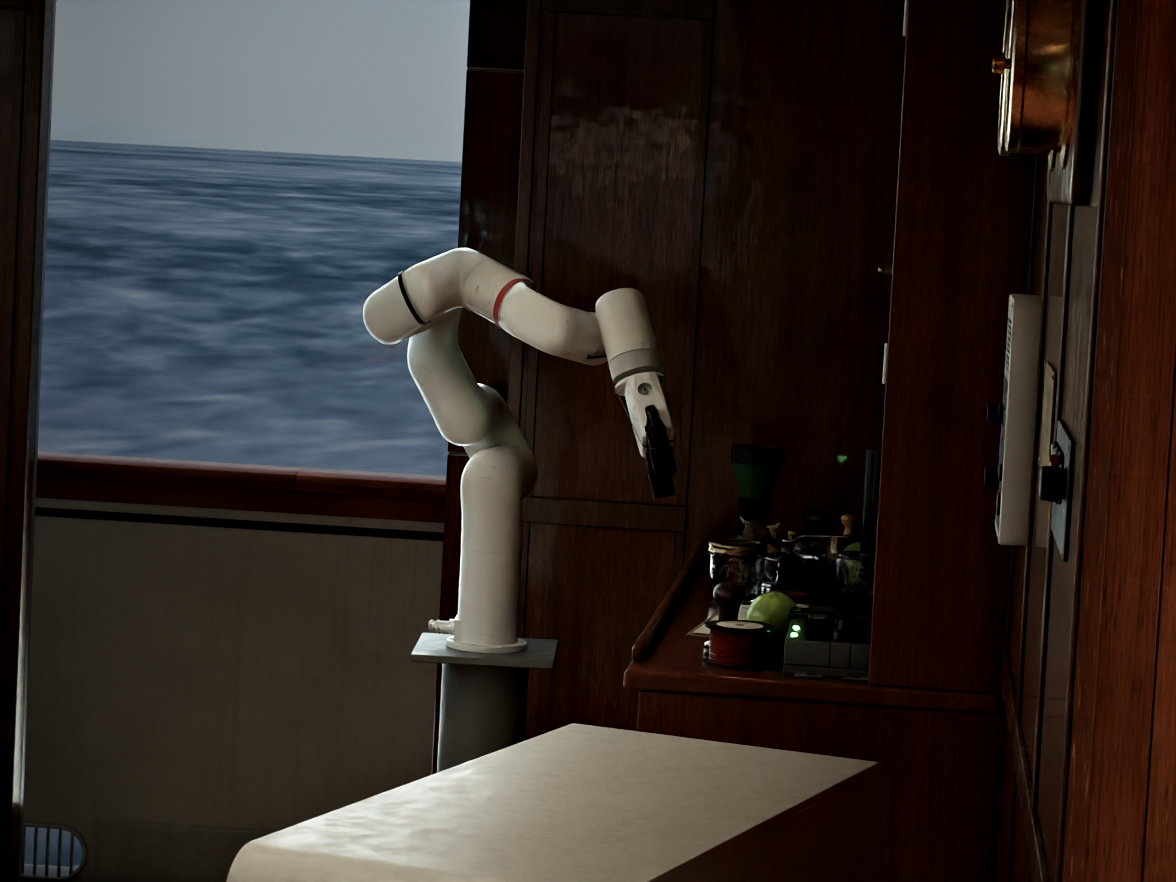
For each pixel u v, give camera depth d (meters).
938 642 3.715
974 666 3.714
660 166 5.036
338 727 6.060
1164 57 2.240
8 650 5.160
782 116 5.016
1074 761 2.273
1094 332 2.256
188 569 6.062
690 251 5.041
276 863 2.764
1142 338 2.254
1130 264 2.251
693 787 3.160
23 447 5.137
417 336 4.693
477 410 4.669
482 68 5.118
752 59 5.014
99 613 6.081
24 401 5.132
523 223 5.053
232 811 6.086
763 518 4.792
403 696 6.047
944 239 3.685
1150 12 2.239
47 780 6.109
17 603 5.154
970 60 3.669
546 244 5.057
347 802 6.068
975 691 3.716
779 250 5.030
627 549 5.078
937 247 3.686
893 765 3.728
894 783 3.729
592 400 5.067
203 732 6.080
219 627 6.065
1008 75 2.640
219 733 6.078
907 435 3.702
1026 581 3.195
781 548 4.778
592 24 5.029
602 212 5.047
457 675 4.664
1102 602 2.268
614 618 5.087
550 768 3.218
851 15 4.998
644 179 5.039
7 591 5.158
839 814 3.237
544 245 5.057
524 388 5.074
